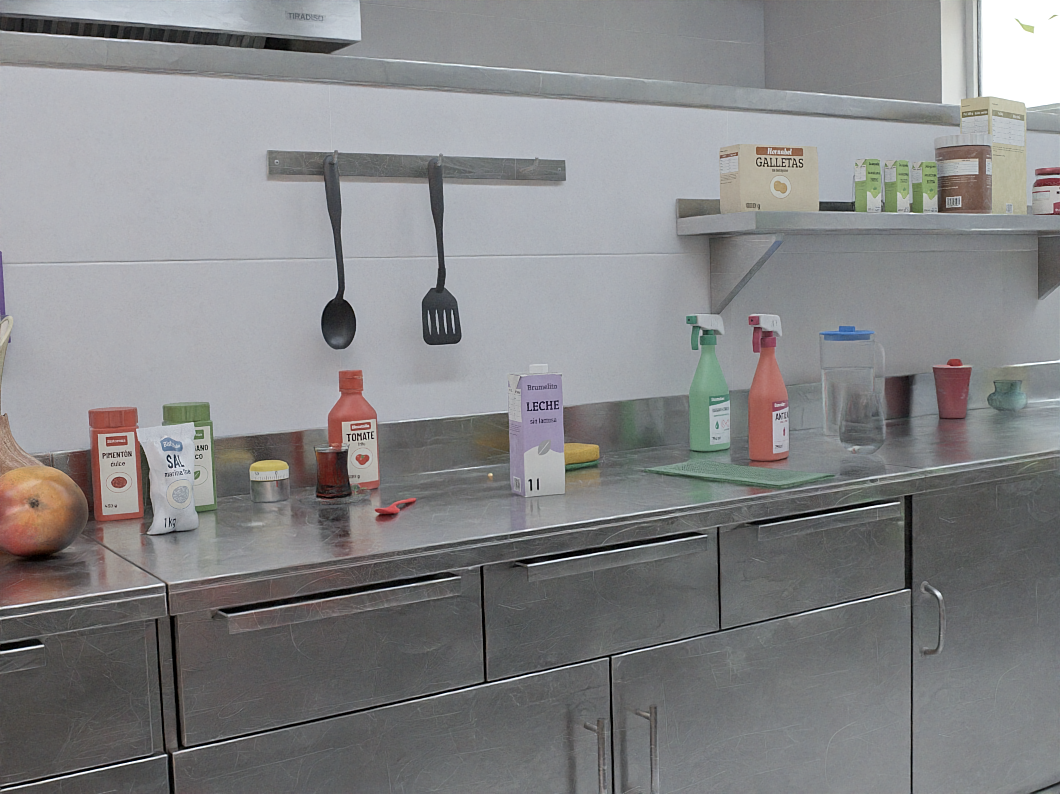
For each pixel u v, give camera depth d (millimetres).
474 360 2380
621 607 1877
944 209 2821
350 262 2234
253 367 2148
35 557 1647
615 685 1878
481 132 2362
